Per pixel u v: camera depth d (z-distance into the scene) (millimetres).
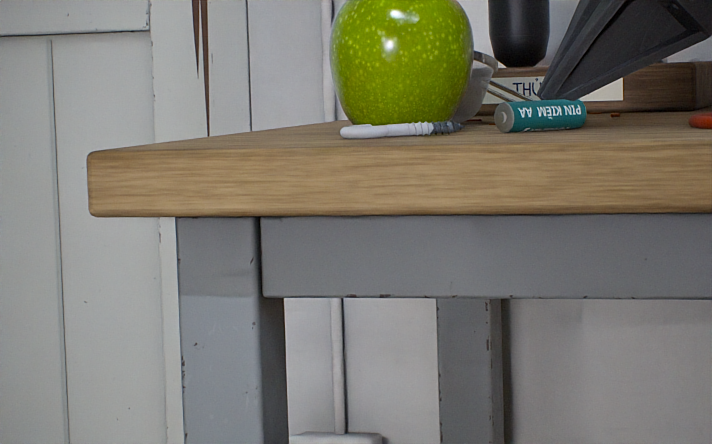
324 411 1435
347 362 1427
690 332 1349
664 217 799
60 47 1607
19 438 1652
